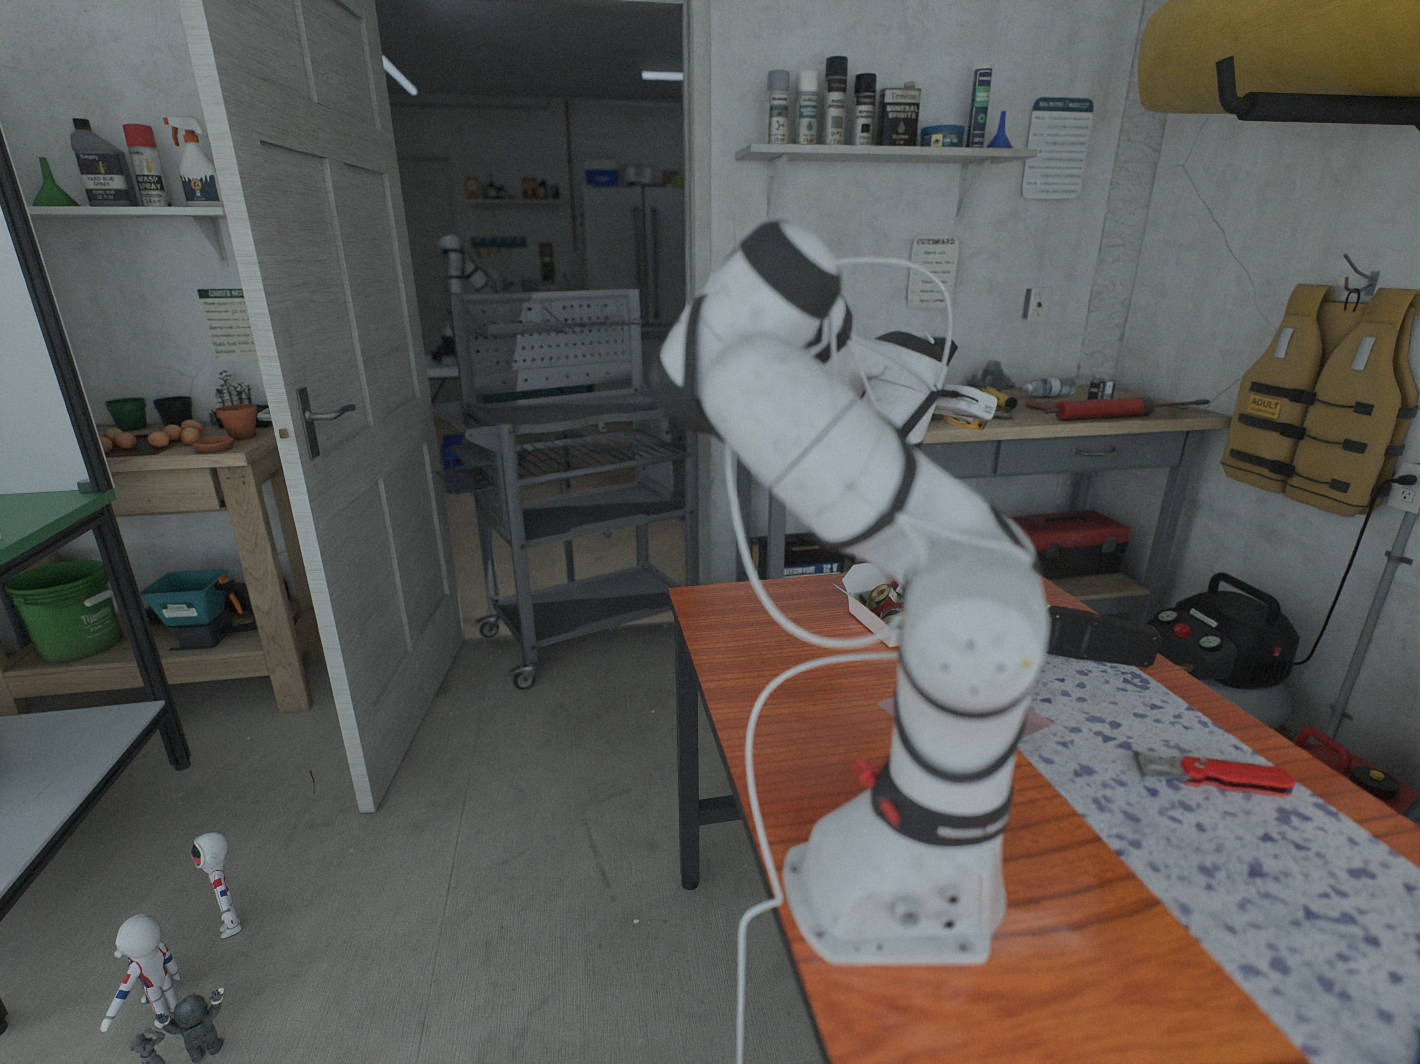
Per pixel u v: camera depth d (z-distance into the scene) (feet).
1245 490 7.547
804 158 7.457
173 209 6.391
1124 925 2.357
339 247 5.817
